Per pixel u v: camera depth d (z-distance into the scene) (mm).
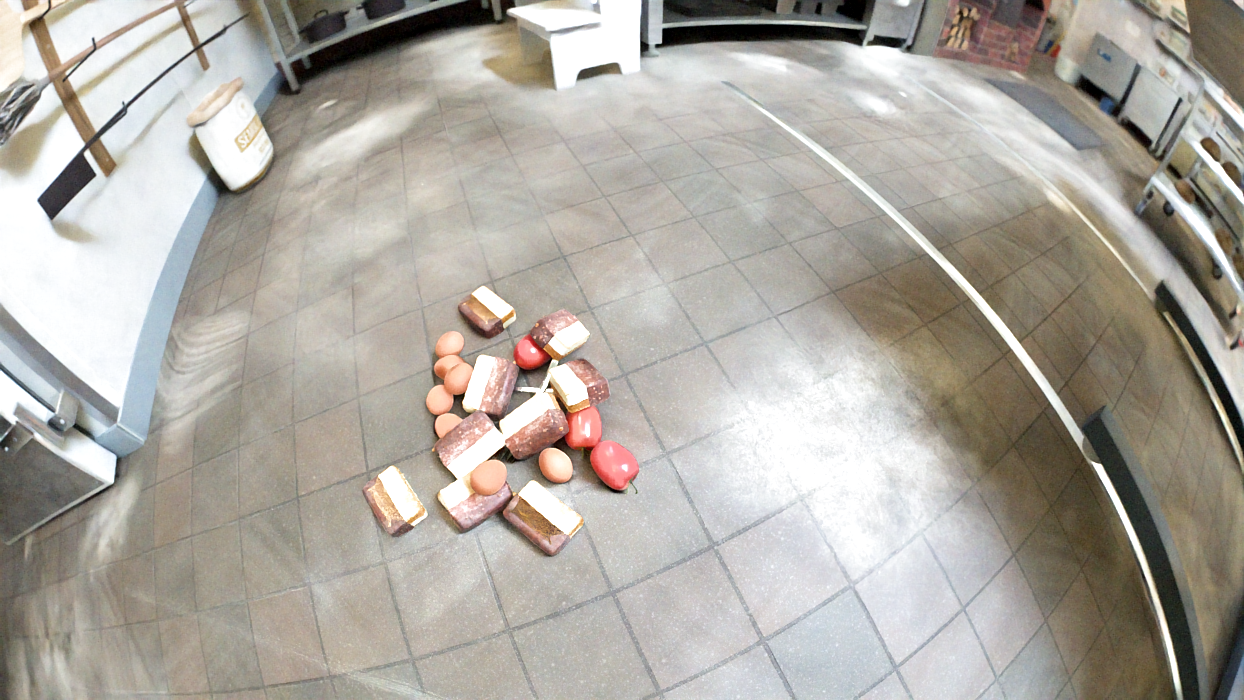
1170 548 342
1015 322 765
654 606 523
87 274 509
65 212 418
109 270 593
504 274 850
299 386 716
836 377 704
